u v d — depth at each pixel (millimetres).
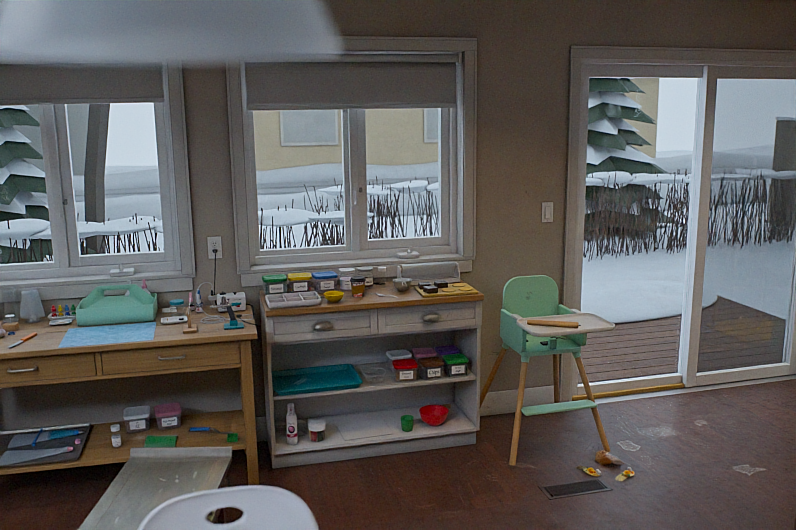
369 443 3823
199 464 3110
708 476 3619
